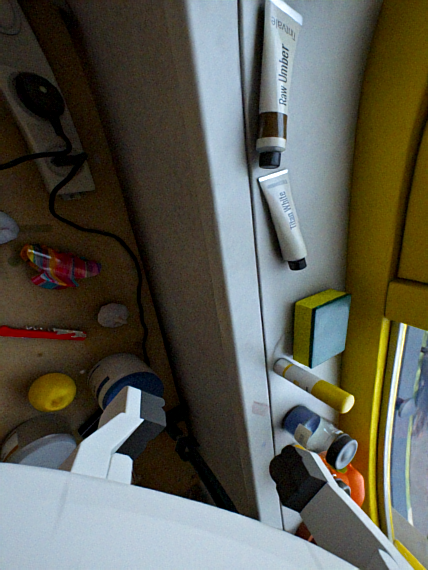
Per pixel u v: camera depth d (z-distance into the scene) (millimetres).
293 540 82
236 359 367
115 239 530
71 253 479
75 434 609
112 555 57
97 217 503
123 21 359
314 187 345
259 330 371
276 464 140
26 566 52
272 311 373
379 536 119
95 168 480
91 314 549
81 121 452
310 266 386
